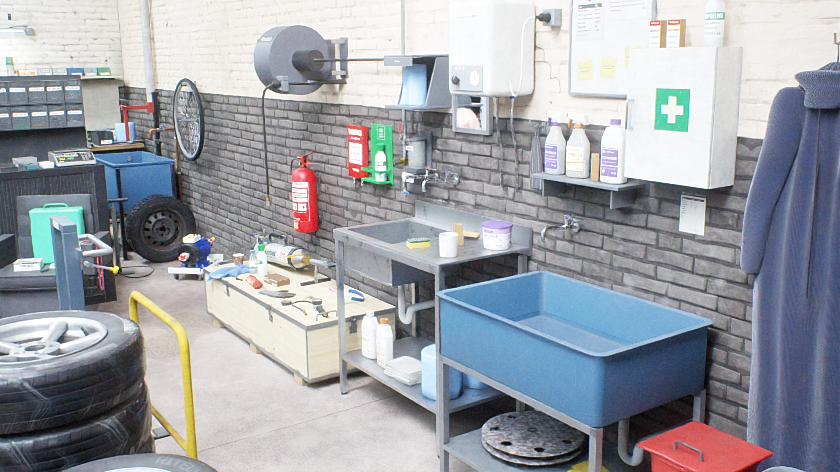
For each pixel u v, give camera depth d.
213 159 6.811
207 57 6.628
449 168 4.123
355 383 4.428
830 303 2.483
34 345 2.516
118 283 6.461
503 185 3.802
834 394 2.526
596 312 3.324
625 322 3.202
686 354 2.830
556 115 3.324
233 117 6.341
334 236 4.114
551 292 3.529
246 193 6.326
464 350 3.162
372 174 4.730
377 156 4.540
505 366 2.966
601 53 3.188
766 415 2.741
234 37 6.131
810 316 2.558
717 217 2.867
